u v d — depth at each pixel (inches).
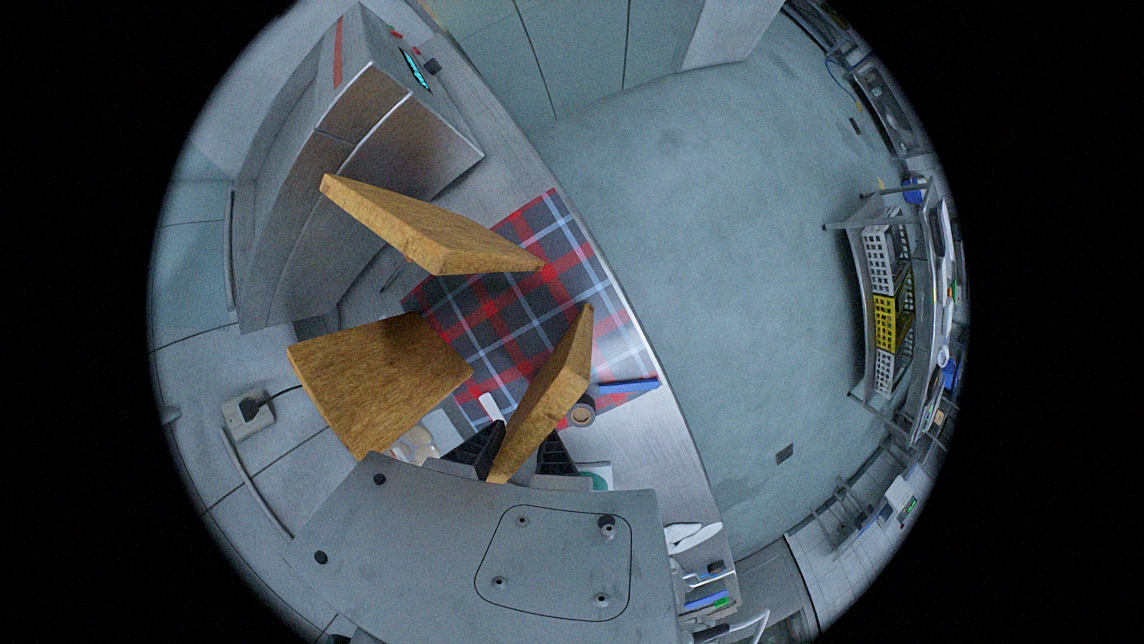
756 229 38.38
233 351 7.79
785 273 38.56
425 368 12.58
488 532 2.50
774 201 36.29
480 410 16.42
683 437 14.62
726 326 42.83
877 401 34.72
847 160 26.94
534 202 13.47
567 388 4.50
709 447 47.60
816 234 35.06
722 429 46.40
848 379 37.73
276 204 5.08
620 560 2.05
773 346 41.54
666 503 15.84
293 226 6.90
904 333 17.93
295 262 8.82
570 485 3.84
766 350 41.99
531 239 13.88
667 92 35.68
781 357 41.51
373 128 6.25
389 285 15.99
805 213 34.88
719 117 34.83
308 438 12.26
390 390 9.70
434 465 4.13
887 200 23.24
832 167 29.59
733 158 36.40
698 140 37.07
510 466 5.07
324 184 4.67
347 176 7.40
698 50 25.82
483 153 12.59
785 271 38.49
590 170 41.85
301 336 15.12
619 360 14.32
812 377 40.43
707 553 16.69
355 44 3.20
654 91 36.14
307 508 8.41
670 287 43.48
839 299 35.92
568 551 2.26
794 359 40.91
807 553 30.46
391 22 7.79
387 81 4.61
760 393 43.62
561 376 4.47
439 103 8.60
